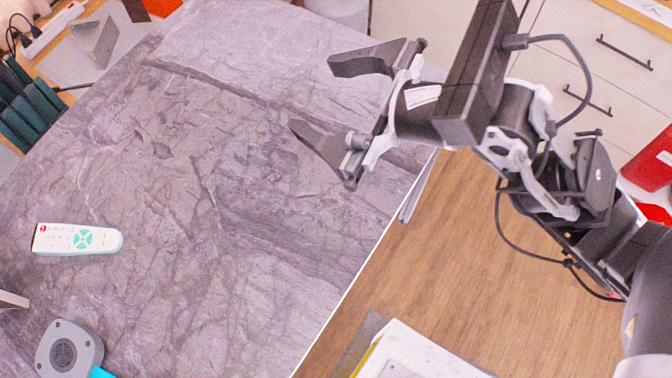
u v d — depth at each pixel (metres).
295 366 0.556
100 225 0.660
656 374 0.145
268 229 0.654
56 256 0.632
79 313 0.587
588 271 0.360
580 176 0.281
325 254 0.634
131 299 0.600
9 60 0.935
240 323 0.585
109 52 1.057
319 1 1.110
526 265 1.361
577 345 1.220
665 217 1.238
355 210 0.668
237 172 0.704
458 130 0.236
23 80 0.998
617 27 0.918
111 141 0.741
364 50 0.397
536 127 0.269
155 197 0.684
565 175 0.307
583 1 0.925
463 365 0.789
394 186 0.687
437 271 1.362
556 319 1.267
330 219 0.661
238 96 0.783
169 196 0.684
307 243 0.643
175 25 0.891
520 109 0.279
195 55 0.840
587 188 0.279
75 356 0.517
